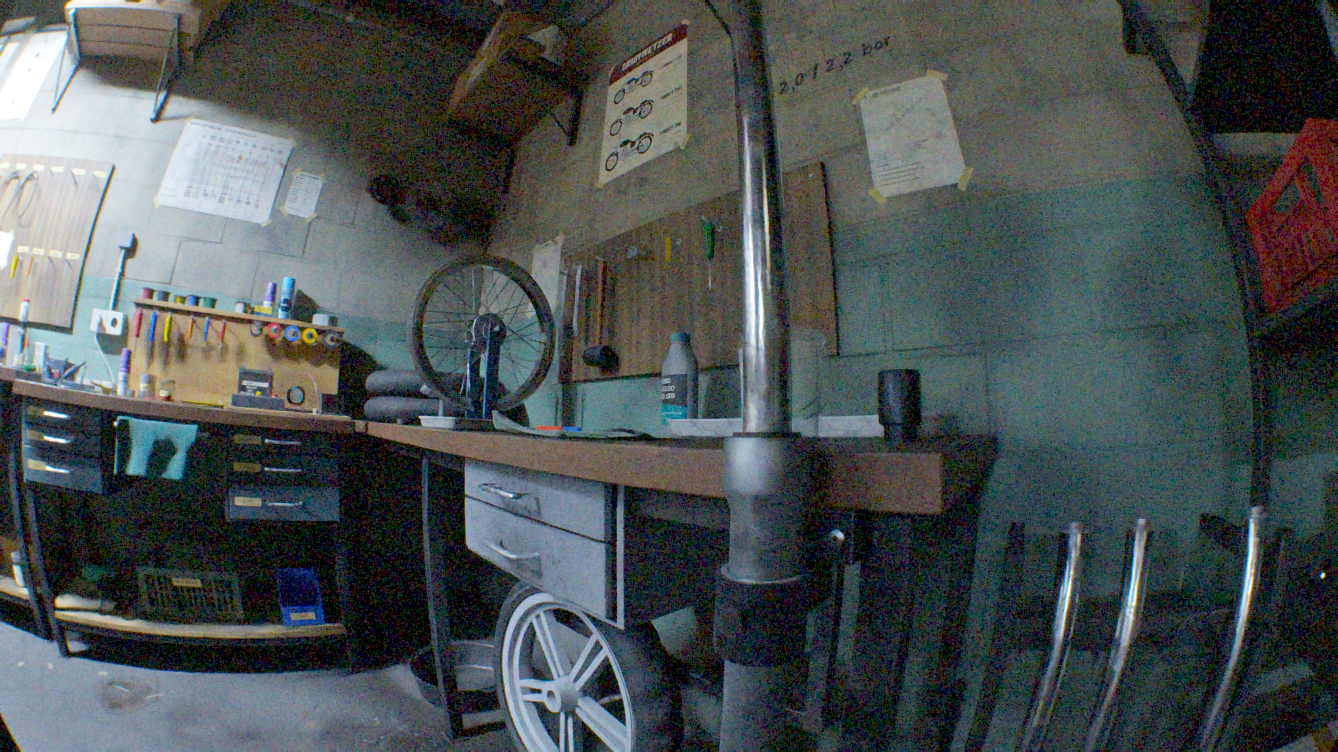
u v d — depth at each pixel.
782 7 1.108
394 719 0.892
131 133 0.769
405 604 1.735
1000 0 0.669
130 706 0.326
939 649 0.659
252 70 1.201
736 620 0.242
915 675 0.726
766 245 0.285
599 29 1.805
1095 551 0.542
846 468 0.292
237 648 0.908
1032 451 0.658
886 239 0.887
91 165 0.617
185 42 0.775
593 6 1.903
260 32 1.174
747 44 0.308
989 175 0.735
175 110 0.934
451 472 2.009
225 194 1.216
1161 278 0.495
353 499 1.639
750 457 0.261
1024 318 0.687
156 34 0.620
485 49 1.784
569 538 0.539
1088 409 0.592
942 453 0.252
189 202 1.084
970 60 0.744
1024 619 0.376
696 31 1.348
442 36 1.961
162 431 0.698
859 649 0.309
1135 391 0.530
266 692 0.768
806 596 0.256
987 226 0.740
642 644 0.699
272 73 1.286
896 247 0.871
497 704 1.081
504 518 0.653
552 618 0.911
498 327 1.275
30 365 0.372
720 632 0.258
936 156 0.810
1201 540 0.390
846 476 0.292
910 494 0.261
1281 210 0.261
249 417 0.944
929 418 0.573
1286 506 0.248
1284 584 0.127
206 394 1.086
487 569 1.910
